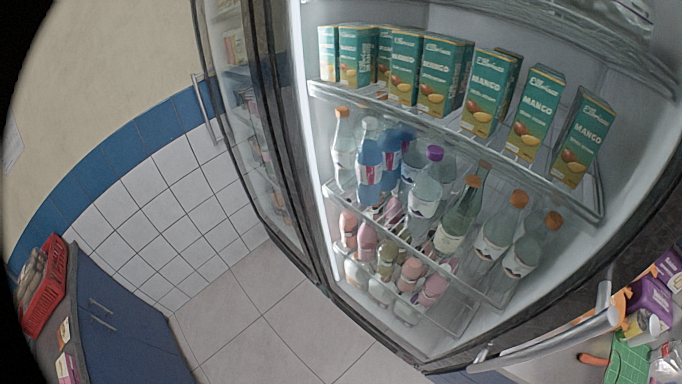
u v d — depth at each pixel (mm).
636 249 116
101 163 500
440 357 632
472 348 435
